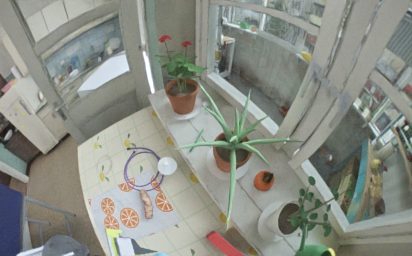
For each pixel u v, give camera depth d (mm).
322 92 289
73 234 690
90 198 475
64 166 1230
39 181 914
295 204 323
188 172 616
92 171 569
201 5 442
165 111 637
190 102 584
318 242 265
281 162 514
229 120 636
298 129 439
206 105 689
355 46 114
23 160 803
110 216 446
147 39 637
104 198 495
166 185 575
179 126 611
